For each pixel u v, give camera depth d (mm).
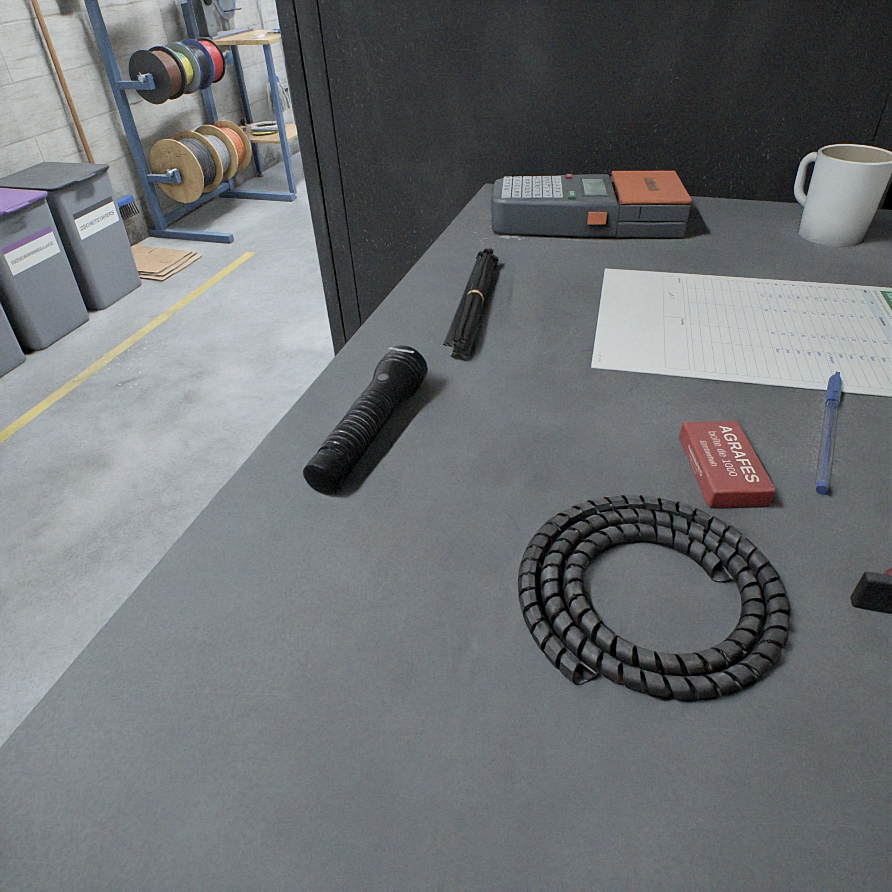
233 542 413
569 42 857
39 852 274
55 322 2467
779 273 685
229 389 2171
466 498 435
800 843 264
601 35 841
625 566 384
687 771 290
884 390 508
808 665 328
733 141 867
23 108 2575
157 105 3243
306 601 374
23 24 2510
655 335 590
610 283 679
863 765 287
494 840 271
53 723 320
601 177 822
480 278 663
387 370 503
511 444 478
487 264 690
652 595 366
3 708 1286
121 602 1485
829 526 401
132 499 1761
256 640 354
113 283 2707
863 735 298
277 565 396
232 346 2400
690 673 321
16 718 1268
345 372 566
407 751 303
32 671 1351
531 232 787
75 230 2474
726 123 857
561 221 771
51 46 2595
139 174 3128
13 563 1594
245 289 2786
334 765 299
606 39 842
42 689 1316
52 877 266
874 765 287
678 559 386
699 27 802
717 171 896
